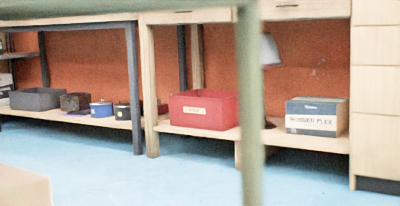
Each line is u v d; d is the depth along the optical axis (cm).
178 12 245.5
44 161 282.5
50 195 130.5
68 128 371.8
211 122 258.1
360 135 204.3
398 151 196.3
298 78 279.6
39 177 129.7
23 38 421.8
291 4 210.5
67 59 392.8
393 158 197.9
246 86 100.1
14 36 428.8
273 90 290.0
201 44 309.9
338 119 231.6
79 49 382.7
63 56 395.0
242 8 97.9
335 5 202.5
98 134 346.6
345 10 200.4
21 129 376.0
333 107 229.1
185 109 267.6
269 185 224.8
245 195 104.3
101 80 373.7
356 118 204.1
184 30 315.0
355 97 203.0
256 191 102.9
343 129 238.9
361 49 198.6
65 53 393.0
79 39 381.0
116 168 262.3
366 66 198.5
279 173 241.5
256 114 100.8
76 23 298.6
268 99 292.9
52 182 243.4
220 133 251.9
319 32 268.3
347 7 199.8
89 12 123.6
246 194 104.1
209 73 314.8
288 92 284.6
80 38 380.1
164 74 336.7
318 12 207.2
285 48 281.4
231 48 302.4
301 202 202.4
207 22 242.7
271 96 291.4
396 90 193.1
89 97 351.2
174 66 330.5
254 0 97.4
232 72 304.6
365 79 199.5
